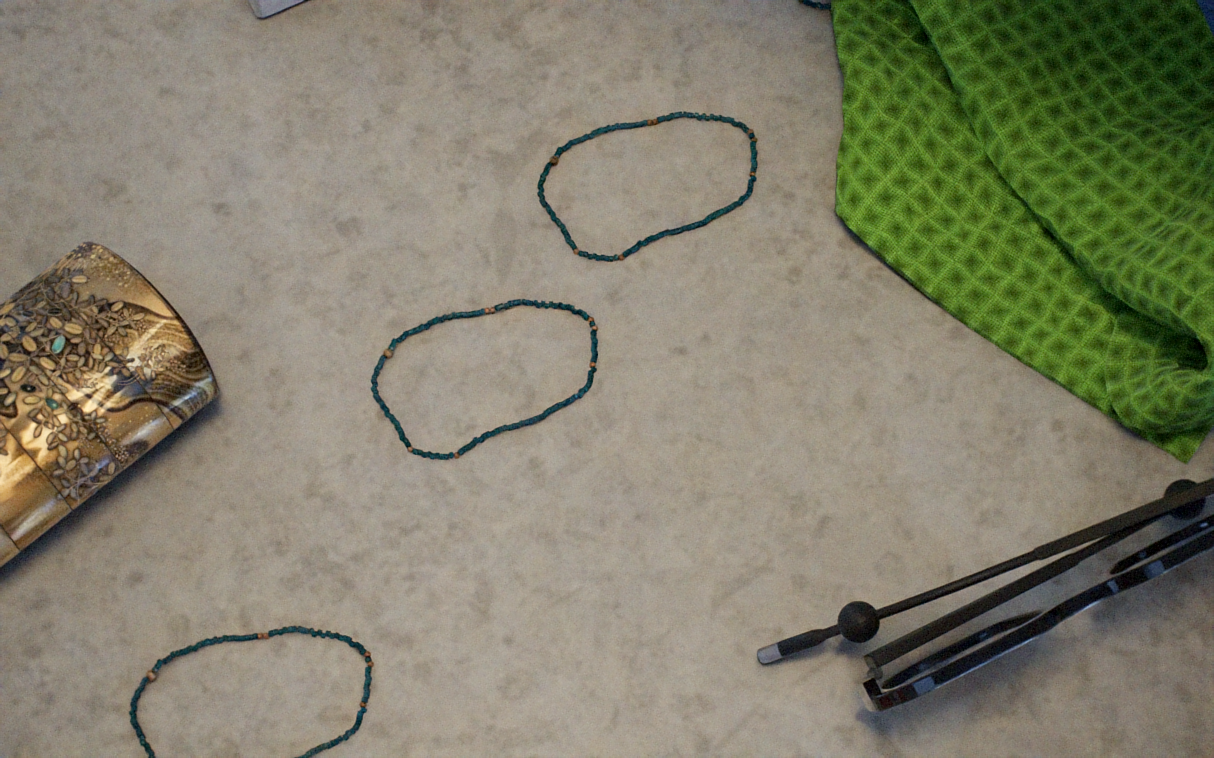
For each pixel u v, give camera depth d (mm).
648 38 776
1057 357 729
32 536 702
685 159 760
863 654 699
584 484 720
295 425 729
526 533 715
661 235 748
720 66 772
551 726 693
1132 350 726
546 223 752
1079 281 738
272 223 755
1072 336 731
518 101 769
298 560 713
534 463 723
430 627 705
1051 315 734
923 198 745
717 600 706
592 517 716
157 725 696
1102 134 746
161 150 765
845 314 739
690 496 718
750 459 722
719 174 757
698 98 768
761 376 732
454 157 762
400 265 748
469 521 717
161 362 710
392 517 718
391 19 781
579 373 733
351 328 741
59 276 723
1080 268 740
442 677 699
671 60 773
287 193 758
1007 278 739
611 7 781
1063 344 730
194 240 753
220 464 725
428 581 710
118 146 766
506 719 694
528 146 763
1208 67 752
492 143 763
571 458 723
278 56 777
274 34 780
